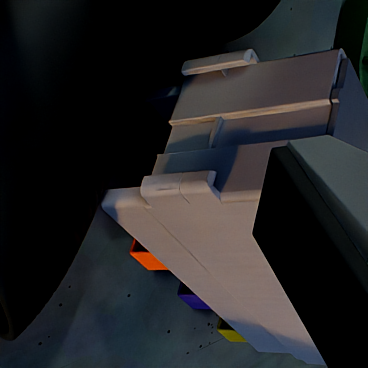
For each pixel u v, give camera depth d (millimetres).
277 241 73
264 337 203
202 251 158
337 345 66
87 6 123
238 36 166
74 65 124
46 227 132
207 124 150
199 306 199
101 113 132
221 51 193
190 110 152
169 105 168
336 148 70
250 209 136
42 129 124
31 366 189
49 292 145
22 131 122
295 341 196
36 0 119
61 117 125
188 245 156
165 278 211
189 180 135
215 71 155
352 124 142
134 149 185
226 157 140
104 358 206
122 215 154
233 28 159
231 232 146
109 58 129
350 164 68
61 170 129
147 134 186
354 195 64
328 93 136
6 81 119
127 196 149
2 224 125
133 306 206
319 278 66
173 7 138
